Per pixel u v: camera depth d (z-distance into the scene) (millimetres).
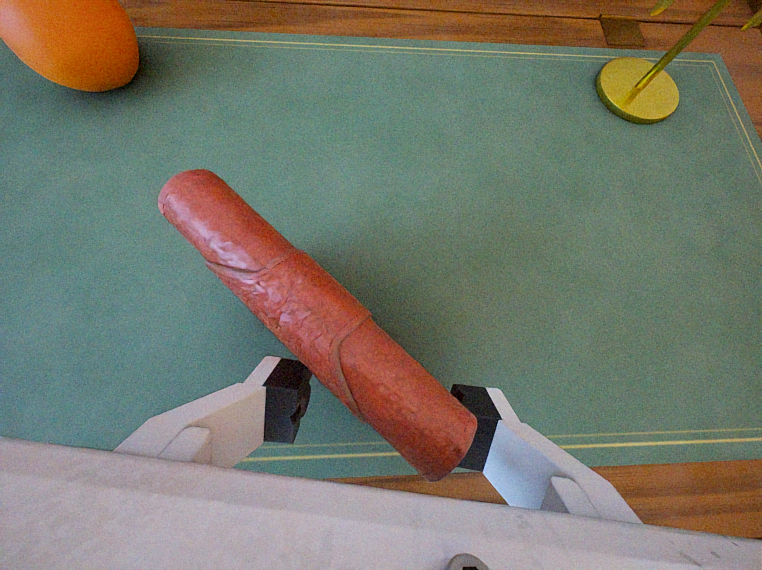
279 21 217
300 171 182
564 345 160
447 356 155
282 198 176
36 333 147
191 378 145
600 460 145
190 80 197
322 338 66
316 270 75
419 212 178
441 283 166
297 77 203
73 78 166
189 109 190
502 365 155
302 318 67
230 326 153
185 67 200
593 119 207
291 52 209
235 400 68
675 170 199
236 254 72
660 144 204
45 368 142
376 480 137
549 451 66
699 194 194
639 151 201
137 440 53
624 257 178
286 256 73
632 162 198
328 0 227
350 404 67
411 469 139
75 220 164
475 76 212
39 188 169
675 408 154
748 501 144
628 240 181
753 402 157
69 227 163
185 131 185
